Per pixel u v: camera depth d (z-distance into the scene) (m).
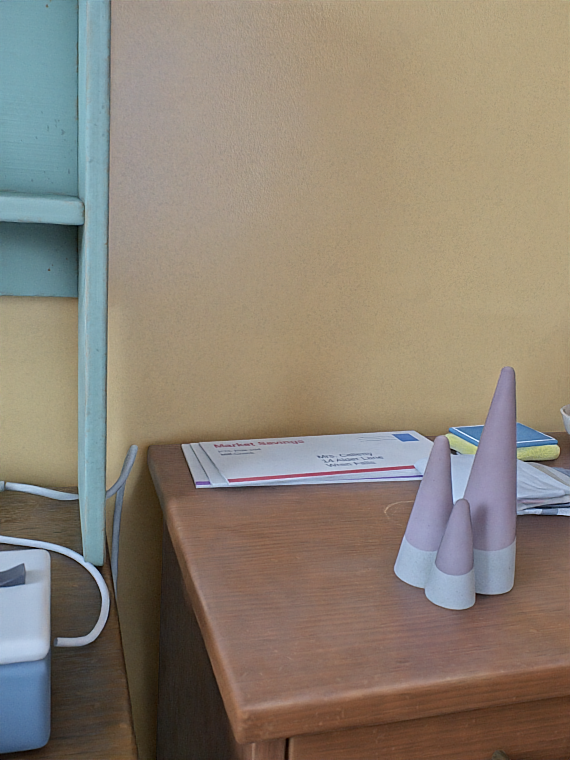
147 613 0.825
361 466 0.697
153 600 0.824
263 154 0.736
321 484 0.672
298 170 0.750
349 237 0.783
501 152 0.808
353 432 0.842
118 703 0.432
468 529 0.477
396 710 0.404
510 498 0.495
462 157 0.797
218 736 0.496
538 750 0.471
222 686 0.411
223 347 0.774
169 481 0.654
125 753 0.395
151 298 0.740
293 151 0.744
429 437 0.826
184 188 0.723
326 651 0.427
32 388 0.729
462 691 0.414
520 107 0.801
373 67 0.746
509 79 0.790
